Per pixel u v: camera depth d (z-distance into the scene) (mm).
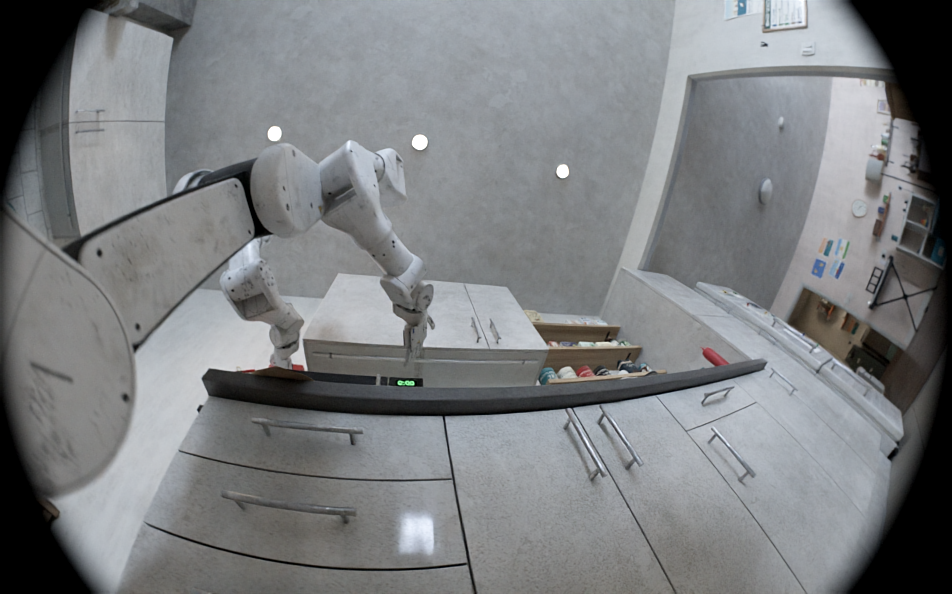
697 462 472
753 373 860
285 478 342
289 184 367
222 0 833
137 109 711
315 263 1832
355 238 563
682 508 372
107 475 427
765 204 2375
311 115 1396
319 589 216
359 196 500
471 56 1412
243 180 322
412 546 303
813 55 516
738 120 1833
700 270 2579
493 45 1393
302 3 1026
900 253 1165
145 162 897
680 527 336
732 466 451
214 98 1155
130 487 457
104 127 545
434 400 525
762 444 506
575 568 290
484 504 382
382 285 664
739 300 1663
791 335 1198
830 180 2171
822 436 501
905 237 1074
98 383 77
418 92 1470
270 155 325
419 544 307
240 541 230
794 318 4008
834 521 230
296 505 280
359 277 1648
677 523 345
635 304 1852
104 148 587
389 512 343
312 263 1827
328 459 397
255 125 1326
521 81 1532
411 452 450
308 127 1426
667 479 436
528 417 571
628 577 269
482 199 1863
